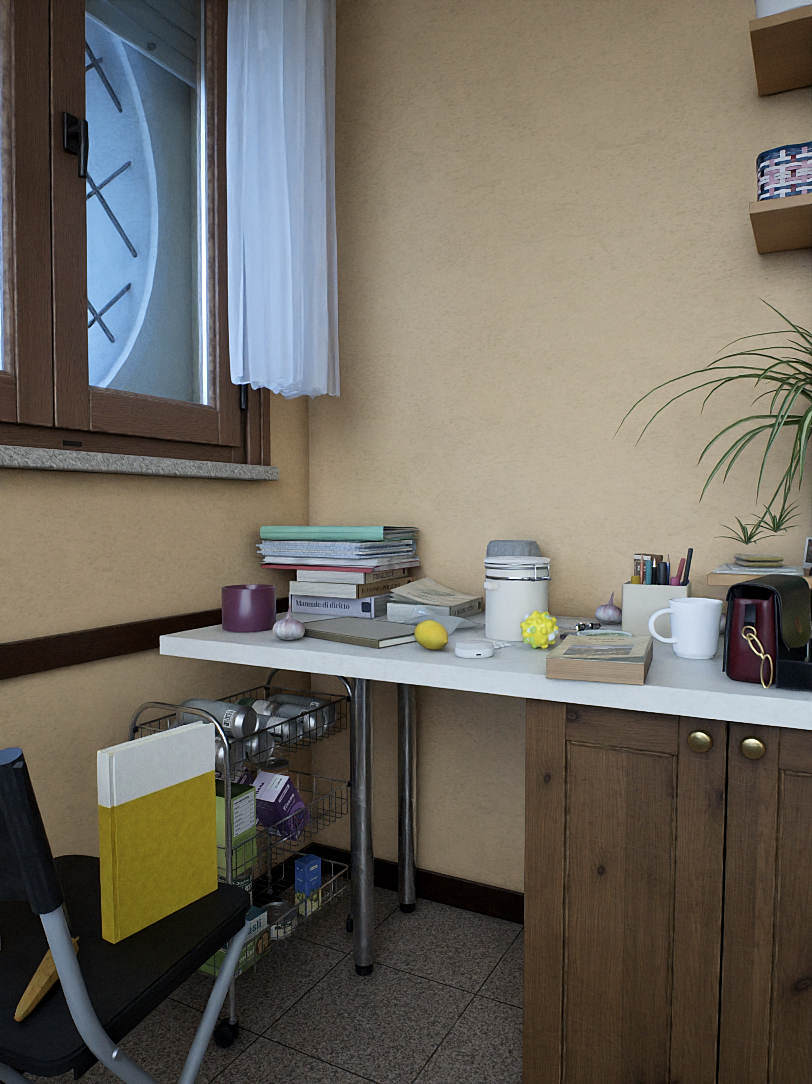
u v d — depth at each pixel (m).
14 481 1.313
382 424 1.965
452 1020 1.481
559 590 1.763
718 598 1.600
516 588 1.404
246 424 1.840
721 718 1.003
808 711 0.953
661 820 1.077
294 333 1.658
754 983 1.020
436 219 1.868
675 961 1.069
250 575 1.873
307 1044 1.413
